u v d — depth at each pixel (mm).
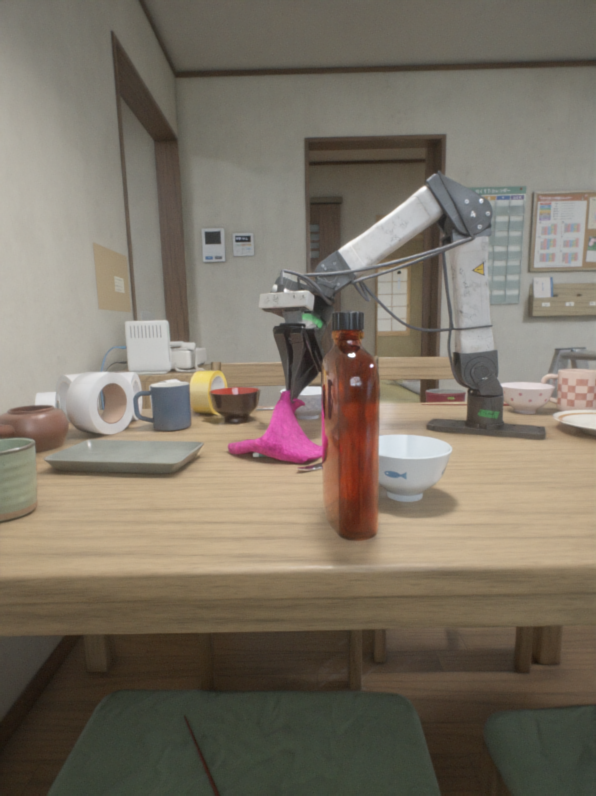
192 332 2841
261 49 2402
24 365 1091
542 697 1077
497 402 792
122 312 1723
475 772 900
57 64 1277
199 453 725
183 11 2102
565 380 972
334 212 4080
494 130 2644
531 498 507
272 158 2672
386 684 1126
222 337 2845
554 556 380
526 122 2636
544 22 2241
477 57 2522
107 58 1632
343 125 2642
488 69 2591
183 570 373
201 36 2284
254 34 2279
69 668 1204
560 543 402
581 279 2780
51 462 635
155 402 881
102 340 1538
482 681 1129
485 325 777
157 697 568
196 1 2041
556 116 2630
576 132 2644
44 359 1178
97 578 371
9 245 1043
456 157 2668
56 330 1241
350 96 2616
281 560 384
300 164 2677
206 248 2734
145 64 2065
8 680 1005
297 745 499
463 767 911
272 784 457
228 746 499
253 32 2263
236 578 371
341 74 2598
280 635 1315
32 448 493
